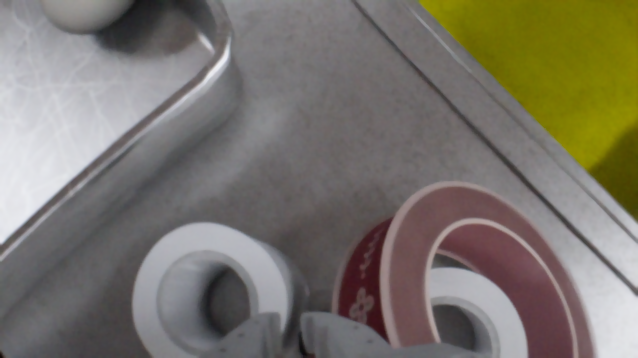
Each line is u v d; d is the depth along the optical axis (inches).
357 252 7.10
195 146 9.36
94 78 9.31
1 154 8.36
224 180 9.24
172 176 9.08
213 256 6.98
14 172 8.30
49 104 8.93
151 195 8.87
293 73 10.22
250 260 7.07
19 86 8.91
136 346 7.82
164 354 6.32
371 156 9.89
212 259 7.13
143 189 8.88
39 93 8.96
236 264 7.00
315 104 10.07
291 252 9.00
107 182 7.46
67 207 6.92
